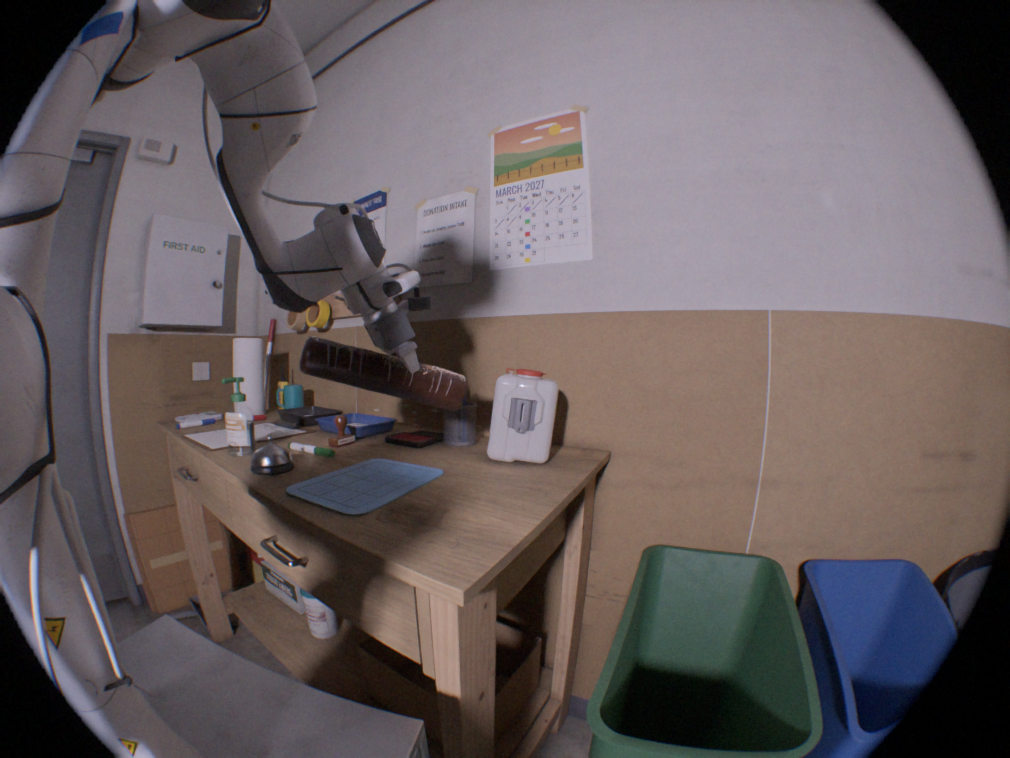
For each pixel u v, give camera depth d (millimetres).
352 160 1262
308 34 1360
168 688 215
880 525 497
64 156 98
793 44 505
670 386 749
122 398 1103
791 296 609
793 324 610
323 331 1353
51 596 80
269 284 438
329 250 455
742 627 609
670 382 749
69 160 107
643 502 783
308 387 1421
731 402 683
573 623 773
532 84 873
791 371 616
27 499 70
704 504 712
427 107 1066
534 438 708
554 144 851
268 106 273
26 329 76
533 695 792
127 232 1060
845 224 530
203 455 658
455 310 1028
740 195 645
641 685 711
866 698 327
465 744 365
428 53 1063
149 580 1057
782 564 615
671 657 684
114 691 97
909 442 470
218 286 1335
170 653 266
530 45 865
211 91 244
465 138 992
